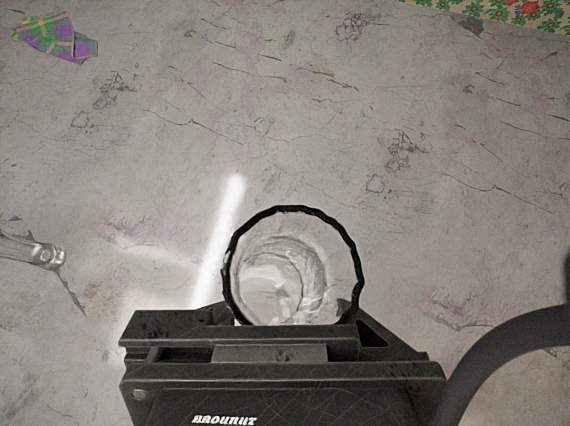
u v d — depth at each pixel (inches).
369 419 4.06
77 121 30.26
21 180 28.87
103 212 28.09
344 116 30.15
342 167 28.93
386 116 30.13
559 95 30.59
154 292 26.41
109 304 26.20
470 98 30.54
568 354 24.99
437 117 30.07
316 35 32.38
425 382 4.38
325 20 32.83
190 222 27.81
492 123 29.89
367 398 4.30
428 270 26.68
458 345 25.25
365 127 29.87
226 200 28.26
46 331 25.71
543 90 30.73
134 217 27.96
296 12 33.10
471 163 28.94
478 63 31.49
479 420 23.94
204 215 27.95
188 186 28.60
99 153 29.44
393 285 26.41
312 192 28.38
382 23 32.70
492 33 32.35
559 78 31.05
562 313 2.04
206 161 29.16
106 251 27.26
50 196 28.48
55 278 26.73
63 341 25.52
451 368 24.85
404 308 25.97
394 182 28.55
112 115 30.38
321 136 29.67
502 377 24.65
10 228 27.80
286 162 29.08
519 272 26.57
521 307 25.90
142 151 29.45
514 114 30.11
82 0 33.77
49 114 30.47
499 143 29.40
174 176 28.84
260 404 4.27
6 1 33.89
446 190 28.34
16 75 31.58
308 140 29.59
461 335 25.43
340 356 5.13
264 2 33.44
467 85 30.89
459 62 31.52
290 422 4.06
